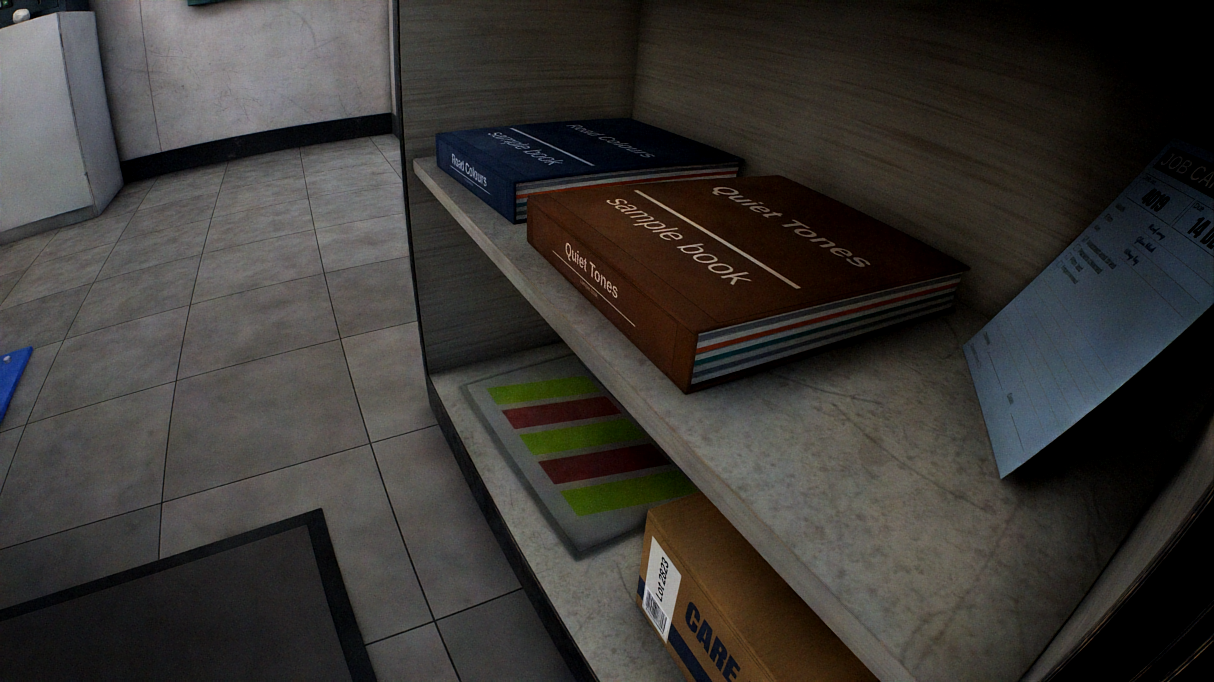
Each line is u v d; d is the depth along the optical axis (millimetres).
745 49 589
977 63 382
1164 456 302
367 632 572
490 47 649
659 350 326
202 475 716
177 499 672
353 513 707
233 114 2047
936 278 403
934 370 361
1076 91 324
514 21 646
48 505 606
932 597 214
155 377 882
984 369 348
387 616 593
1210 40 232
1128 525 250
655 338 327
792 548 233
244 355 967
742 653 399
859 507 255
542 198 443
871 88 474
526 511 657
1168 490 181
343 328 1071
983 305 442
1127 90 293
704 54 646
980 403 330
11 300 1063
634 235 391
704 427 294
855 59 478
